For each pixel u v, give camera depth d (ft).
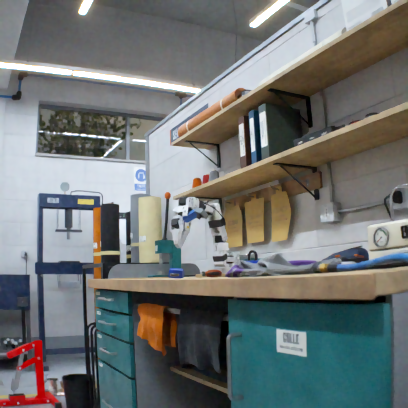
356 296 2.371
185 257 9.968
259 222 7.354
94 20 18.375
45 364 13.421
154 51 19.496
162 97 19.322
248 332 3.492
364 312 2.456
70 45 17.708
